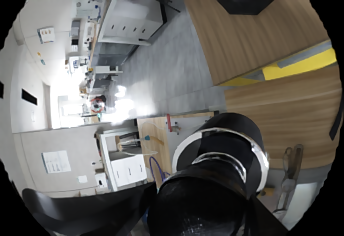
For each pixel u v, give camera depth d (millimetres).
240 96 309
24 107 2219
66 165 2012
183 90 1658
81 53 3133
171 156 531
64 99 7804
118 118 4292
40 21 1339
